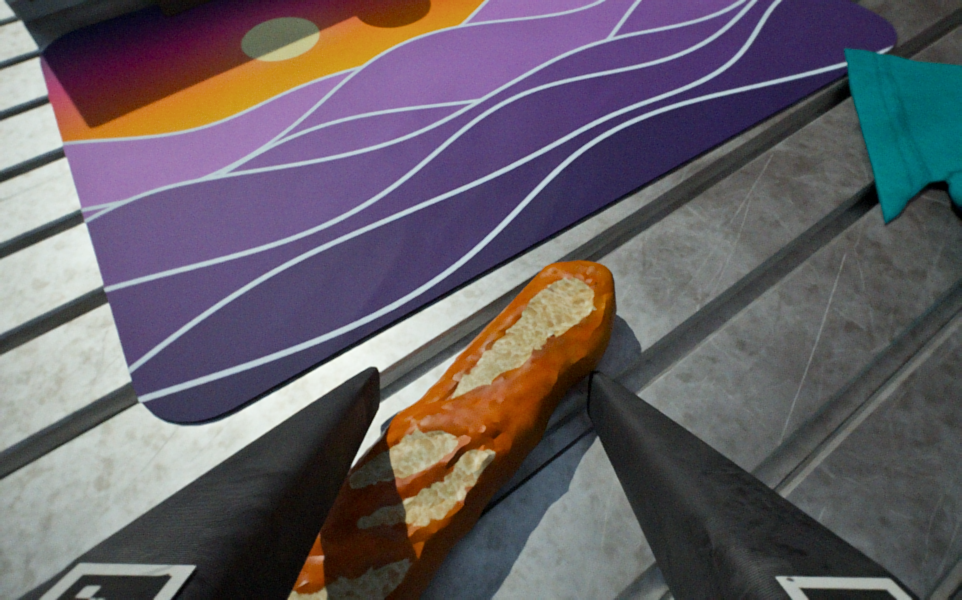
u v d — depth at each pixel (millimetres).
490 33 293
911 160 229
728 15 298
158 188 231
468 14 305
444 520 132
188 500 83
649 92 261
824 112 270
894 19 295
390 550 127
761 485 92
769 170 232
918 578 144
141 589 62
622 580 145
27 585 148
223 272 205
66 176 240
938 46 280
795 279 199
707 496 88
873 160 230
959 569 155
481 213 219
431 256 207
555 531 152
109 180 235
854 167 231
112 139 250
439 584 146
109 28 305
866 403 179
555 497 158
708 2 306
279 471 94
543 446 178
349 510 132
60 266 211
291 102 263
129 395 185
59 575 66
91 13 319
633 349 184
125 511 158
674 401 174
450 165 235
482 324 203
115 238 216
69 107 265
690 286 199
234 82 273
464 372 155
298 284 201
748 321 190
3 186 237
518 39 289
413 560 128
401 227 216
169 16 311
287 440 106
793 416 170
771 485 169
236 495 84
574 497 158
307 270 205
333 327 190
